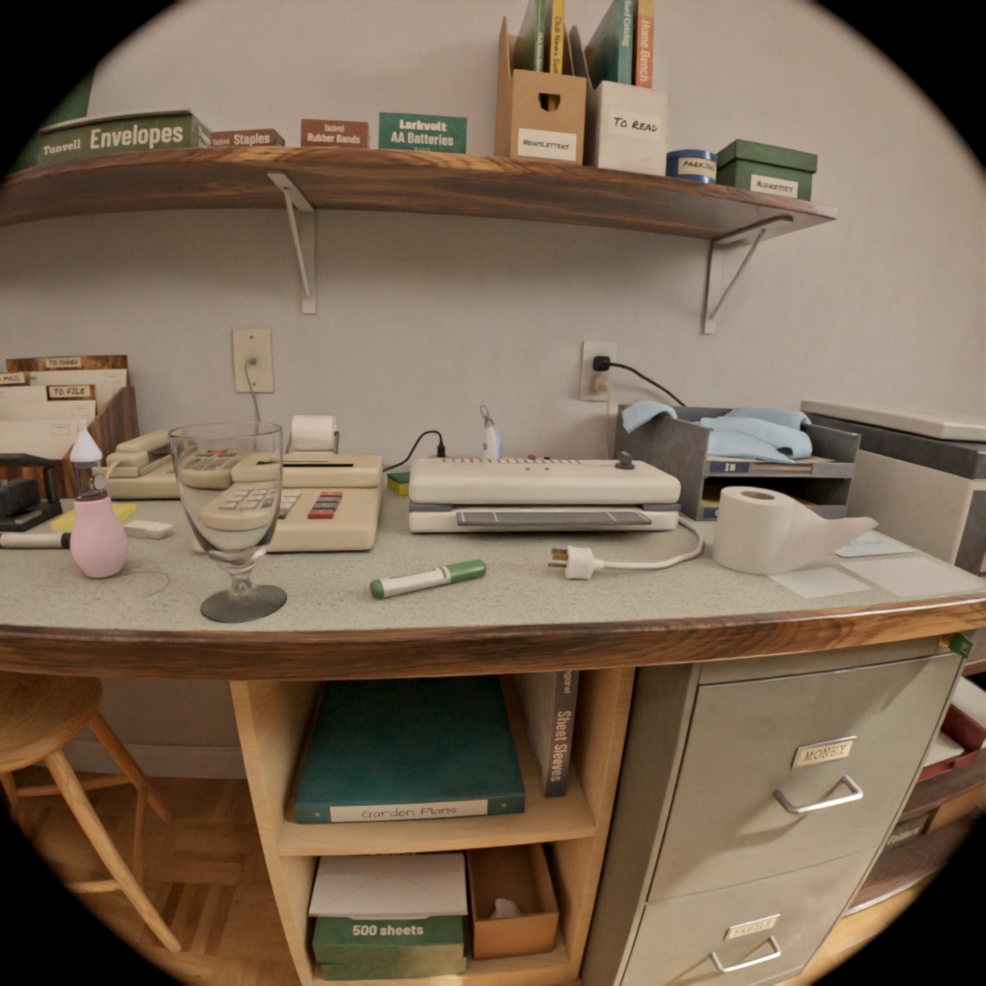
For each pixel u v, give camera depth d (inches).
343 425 37.54
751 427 30.80
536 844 33.59
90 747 41.43
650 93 25.61
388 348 36.52
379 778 25.49
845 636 17.55
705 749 19.15
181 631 14.69
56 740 24.08
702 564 21.55
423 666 15.48
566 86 25.01
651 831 20.53
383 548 21.94
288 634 14.97
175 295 33.55
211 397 35.72
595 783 25.12
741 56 33.84
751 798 20.40
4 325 32.04
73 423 27.29
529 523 22.52
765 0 32.61
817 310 39.99
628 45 25.16
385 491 30.90
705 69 33.89
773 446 28.84
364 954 25.65
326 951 25.35
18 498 22.10
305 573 19.16
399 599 17.47
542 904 31.38
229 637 14.58
